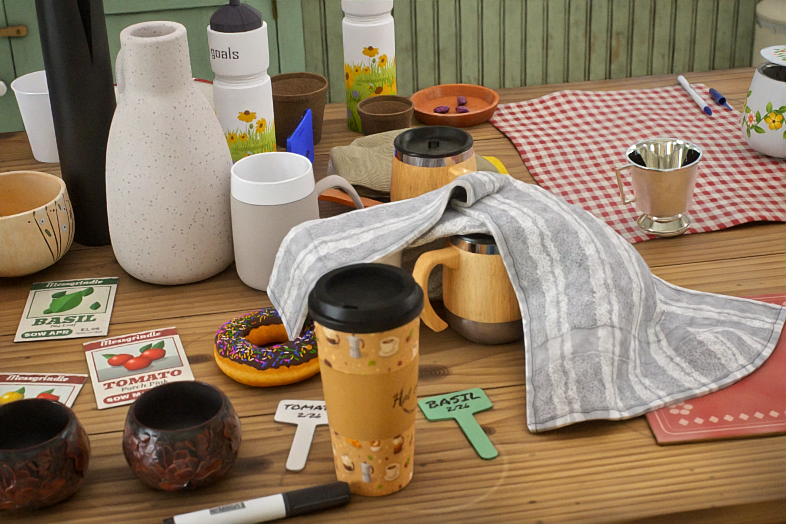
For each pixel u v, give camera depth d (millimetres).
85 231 1381
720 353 1117
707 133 1600
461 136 1353
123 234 1281
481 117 1646
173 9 2823
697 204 1424
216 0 2819
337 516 976
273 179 1303
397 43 3419
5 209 1379
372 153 1468
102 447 1064
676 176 1317
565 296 1109
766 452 1028
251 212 1243
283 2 2844
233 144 1432
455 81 3488
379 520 970
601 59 3526
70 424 987
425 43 3430
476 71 3485
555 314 1101
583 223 1151
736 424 1053
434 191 1193
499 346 1182
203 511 960
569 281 1117
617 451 1036
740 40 3563
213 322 1238
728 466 1013
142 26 1257
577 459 1028
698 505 973
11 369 1175
